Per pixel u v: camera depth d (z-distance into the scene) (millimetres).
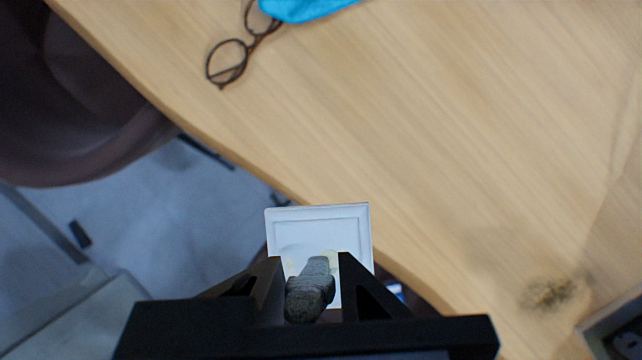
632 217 468
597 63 446
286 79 442
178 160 1494
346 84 444
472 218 464
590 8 438
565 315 480
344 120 448
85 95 729
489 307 477
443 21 437
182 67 438
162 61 437
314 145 451
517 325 481
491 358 85
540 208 464
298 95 444
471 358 85
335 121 448
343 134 450
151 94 442
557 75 446
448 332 83
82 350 1108
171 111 445
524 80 446
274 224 174
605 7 438
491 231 466
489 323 84
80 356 1089
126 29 432
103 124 718
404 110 448
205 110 444
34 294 1210
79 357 1084
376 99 446
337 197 458
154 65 437
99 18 430
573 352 486
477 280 473
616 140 456
